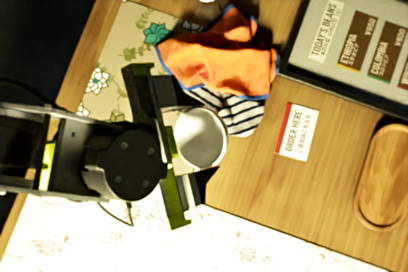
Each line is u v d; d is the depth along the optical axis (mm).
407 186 875
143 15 927
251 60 894
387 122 903
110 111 902
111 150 381
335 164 892
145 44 919
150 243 869
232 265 865
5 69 1885
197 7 931
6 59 1891
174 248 868
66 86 909
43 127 379
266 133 899
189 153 591
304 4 915
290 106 905
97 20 926
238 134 886
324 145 897
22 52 1895
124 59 915
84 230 871
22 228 871
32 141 395
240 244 870
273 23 927
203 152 591
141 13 927
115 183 384
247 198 883
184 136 594
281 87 911
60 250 866
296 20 911
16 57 1892
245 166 891
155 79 518
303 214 880
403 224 879
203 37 910
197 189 528
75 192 402
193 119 588
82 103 903
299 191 885
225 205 881
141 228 873
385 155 882
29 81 1879
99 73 911
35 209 876
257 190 885
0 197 1820
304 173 890
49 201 878
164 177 421
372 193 873
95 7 929
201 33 912
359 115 905
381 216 867
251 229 874
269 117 903
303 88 911
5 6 1919
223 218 876
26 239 869
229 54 880
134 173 398
